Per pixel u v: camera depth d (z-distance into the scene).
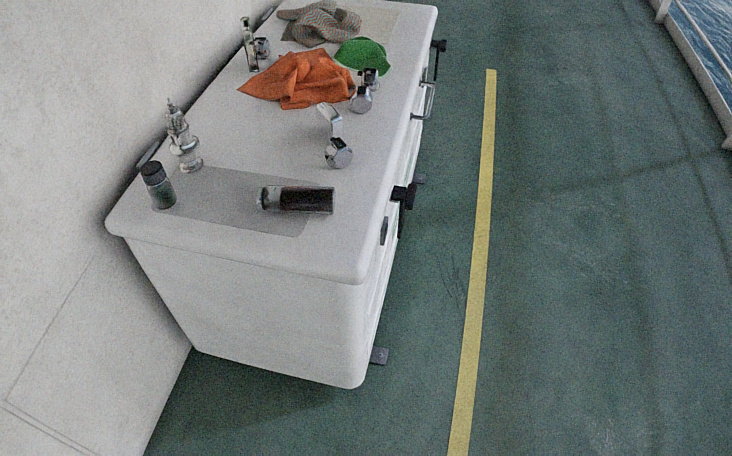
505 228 1.527
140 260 0.858
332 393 1.173
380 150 0.868
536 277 1.396
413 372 1.207
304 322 0.876
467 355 1.233
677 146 1.822
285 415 1.135
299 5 1.323
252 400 1.160
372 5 1.312
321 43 1.147
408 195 0.825
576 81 2.143
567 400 1.137
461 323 1.300
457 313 1.321
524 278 1.395
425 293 1.368
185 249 0.755
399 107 0.959
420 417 1.127
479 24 2.538
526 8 2.717
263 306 0.867
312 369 1.058
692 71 2.266
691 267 1.401
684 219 1.543
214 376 1.203
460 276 1.405
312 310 0.830
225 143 0.892
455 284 1.386
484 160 1.749
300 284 0.770
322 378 1.088
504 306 1.332
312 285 0.762
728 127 1.874
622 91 2.097
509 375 1.192
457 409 1.136
